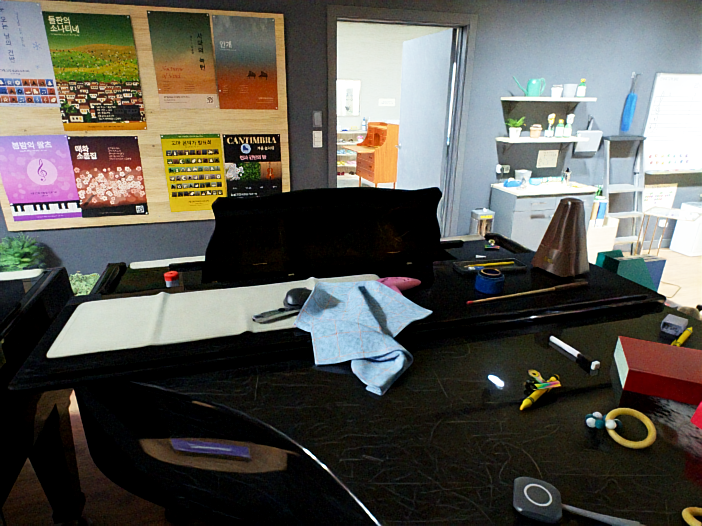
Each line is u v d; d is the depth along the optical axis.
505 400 0.795
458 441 0.699
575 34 3.736
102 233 3.258
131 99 2.985
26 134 2.898
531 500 0.580
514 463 0.658
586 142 4.087
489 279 1.156
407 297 1.145
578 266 1.282
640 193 4.277
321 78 3.304
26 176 2.968
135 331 0.964
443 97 3.829
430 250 1.733
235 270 1.579
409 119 4.542
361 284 1.183
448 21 3.402
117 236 3.293
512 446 0.690
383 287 1.122
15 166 2.938
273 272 1.621
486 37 3.537
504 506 0.589
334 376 0.858
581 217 1.255
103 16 2.794
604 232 4.032
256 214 1.415
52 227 3.129
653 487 0.620
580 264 1.284
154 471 0.926
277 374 0.862
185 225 3.400
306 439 0.700
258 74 3.144
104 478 1.880
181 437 0.859
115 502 1.770
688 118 4.342
